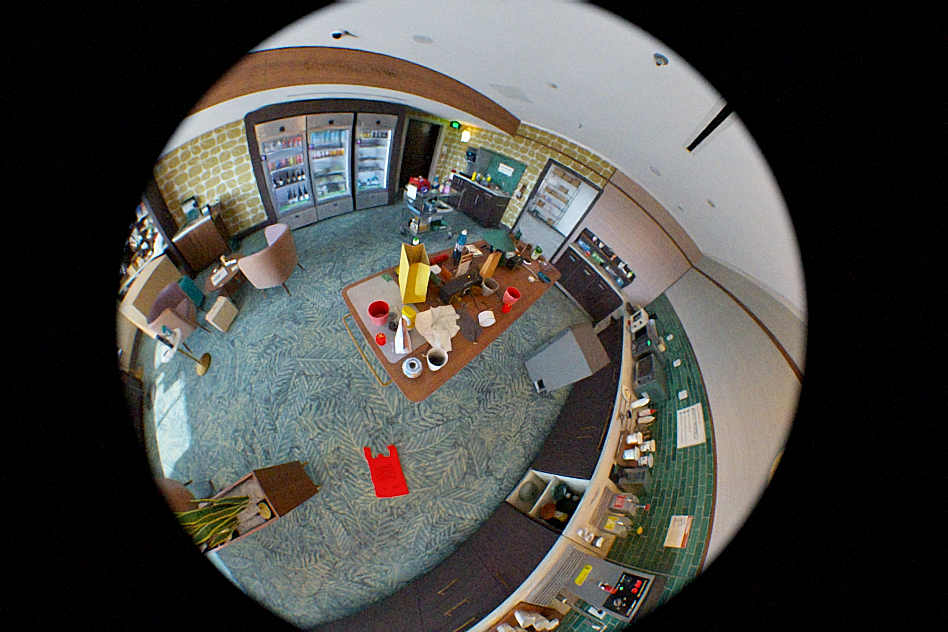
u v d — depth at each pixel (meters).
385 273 1.020
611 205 2.109
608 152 1.378
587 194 4.440
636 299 2.540
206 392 0.540
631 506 0.392
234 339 0.979
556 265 3.127
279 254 1.137
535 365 1.870
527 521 0.698
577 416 1.414
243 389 0.836
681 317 1.301
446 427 1.425
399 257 2.425
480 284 1.174
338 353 1.459
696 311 1.044
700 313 0.962
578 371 1.342
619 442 0.800
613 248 2.498
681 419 0.642
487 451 1.386
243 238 1.608
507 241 1.038
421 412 1.438
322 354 1.390
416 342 0.845
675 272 1.697
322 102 0.761
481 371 1.842
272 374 1.068
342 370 1.393
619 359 1.486
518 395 1.804
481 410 1.605
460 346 0.910
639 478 0.487
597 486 0.606
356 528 0.660
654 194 1.385
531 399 1.818
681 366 0.962
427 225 2.539
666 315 1.648
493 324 1.058
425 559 0.632
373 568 0.447
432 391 0.742
